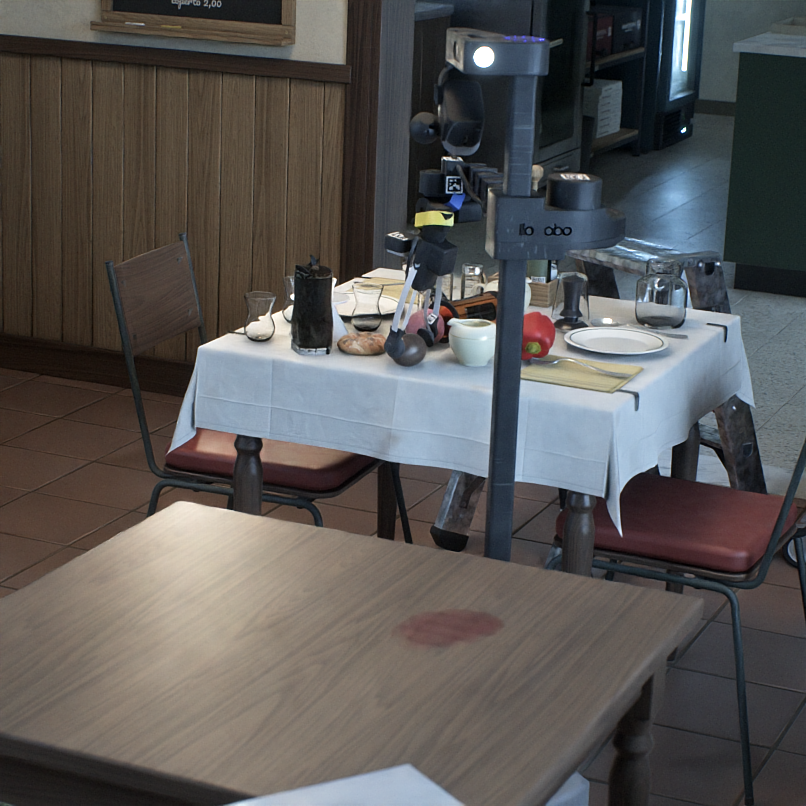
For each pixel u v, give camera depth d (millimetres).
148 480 5611
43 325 6536
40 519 5280
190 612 2706
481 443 3775
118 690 2465
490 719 2425
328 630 2665
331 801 1984
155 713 2408
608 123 10718
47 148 6372
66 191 6381
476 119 3291
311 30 5916
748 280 8041
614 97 10735
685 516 4043
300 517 5369
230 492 4294
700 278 4870
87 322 6465
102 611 2698
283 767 2287
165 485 4346
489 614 2736
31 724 2367
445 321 4055
